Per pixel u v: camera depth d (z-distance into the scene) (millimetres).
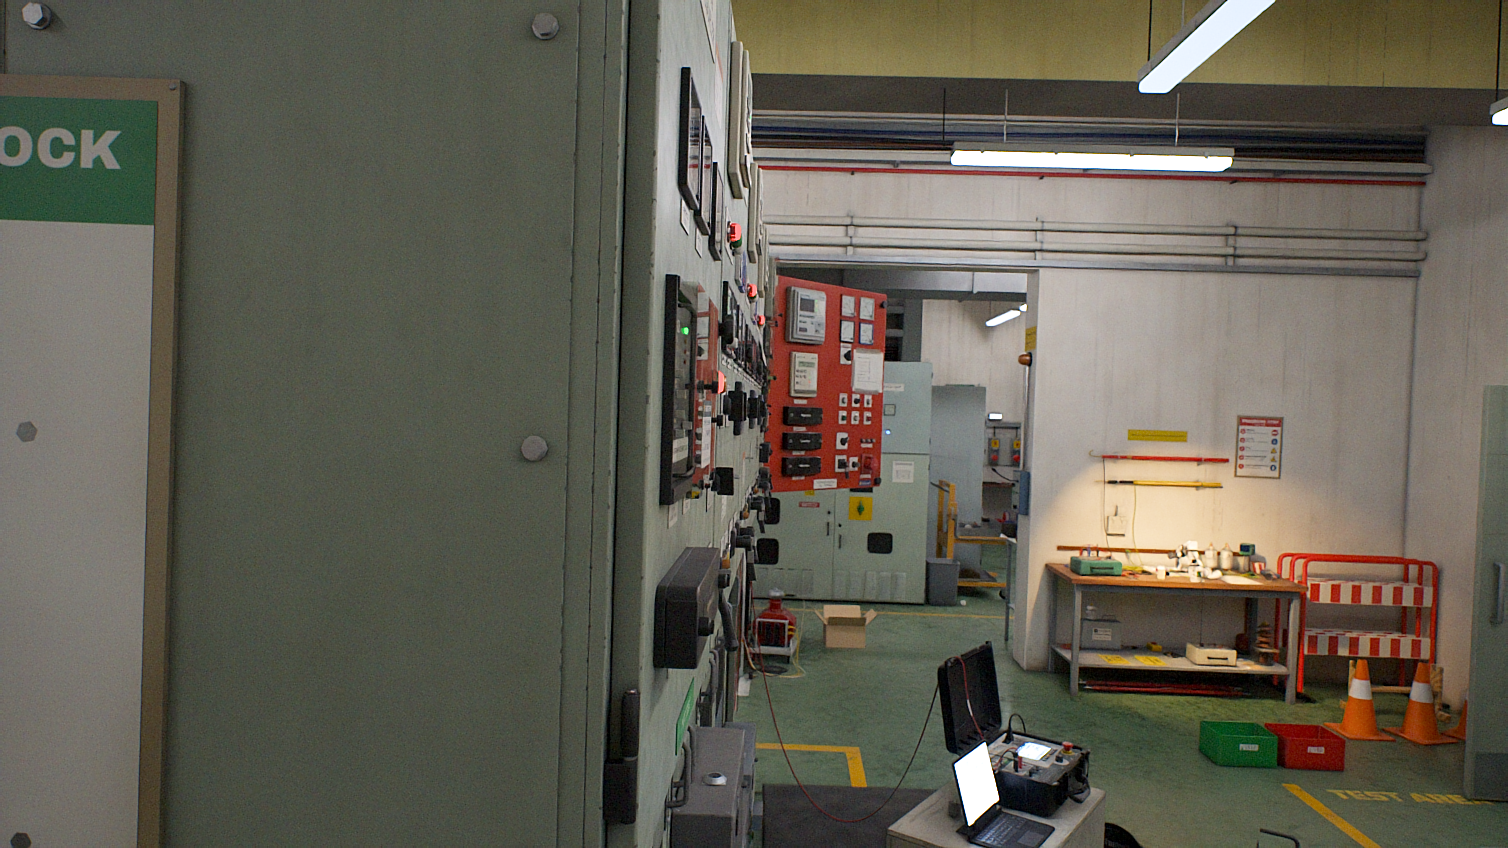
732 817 1892
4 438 617
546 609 614
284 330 615
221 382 617
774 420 3711
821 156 6480
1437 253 6301
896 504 8761
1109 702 5939
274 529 618
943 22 4780
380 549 617
